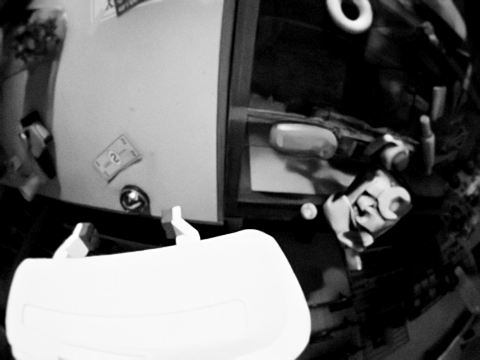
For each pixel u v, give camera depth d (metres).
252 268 0.078
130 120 0.272
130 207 0.365
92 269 0.065
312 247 2.022
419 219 2.130
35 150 0.235
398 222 2.055
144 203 0.389
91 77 0.201
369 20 0.124
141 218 1.817
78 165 0.332
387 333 0.928
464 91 0.136
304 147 0.261
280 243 2.042
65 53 0.148
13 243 0.997
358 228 0.277
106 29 0.149
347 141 0.448
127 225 1.740
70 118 0.244
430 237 1.818
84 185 0.381
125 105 0.251
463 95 0.147
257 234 0.097
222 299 0.065
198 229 1.681
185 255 0.083
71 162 0.323
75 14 0.102
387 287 1.536
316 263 1.858
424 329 0.926
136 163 0.339
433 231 1.915
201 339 0.050
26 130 0.188
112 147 0.306
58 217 2.213
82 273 0.061
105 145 0.302
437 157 0.275
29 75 0.133
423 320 1.036
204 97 0.257
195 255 0.083
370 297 1.472
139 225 1.921
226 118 0.285
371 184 0.279
